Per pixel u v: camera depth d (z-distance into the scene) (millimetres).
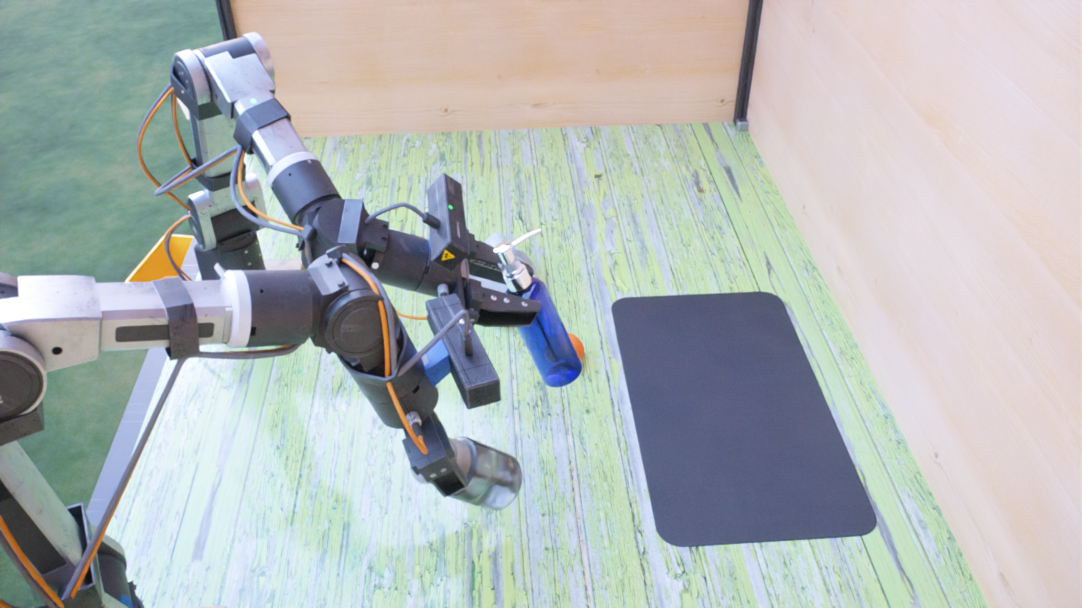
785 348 1245
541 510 1036
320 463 1093
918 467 1079
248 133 964
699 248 1431
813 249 1406
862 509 1030
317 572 973
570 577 966
